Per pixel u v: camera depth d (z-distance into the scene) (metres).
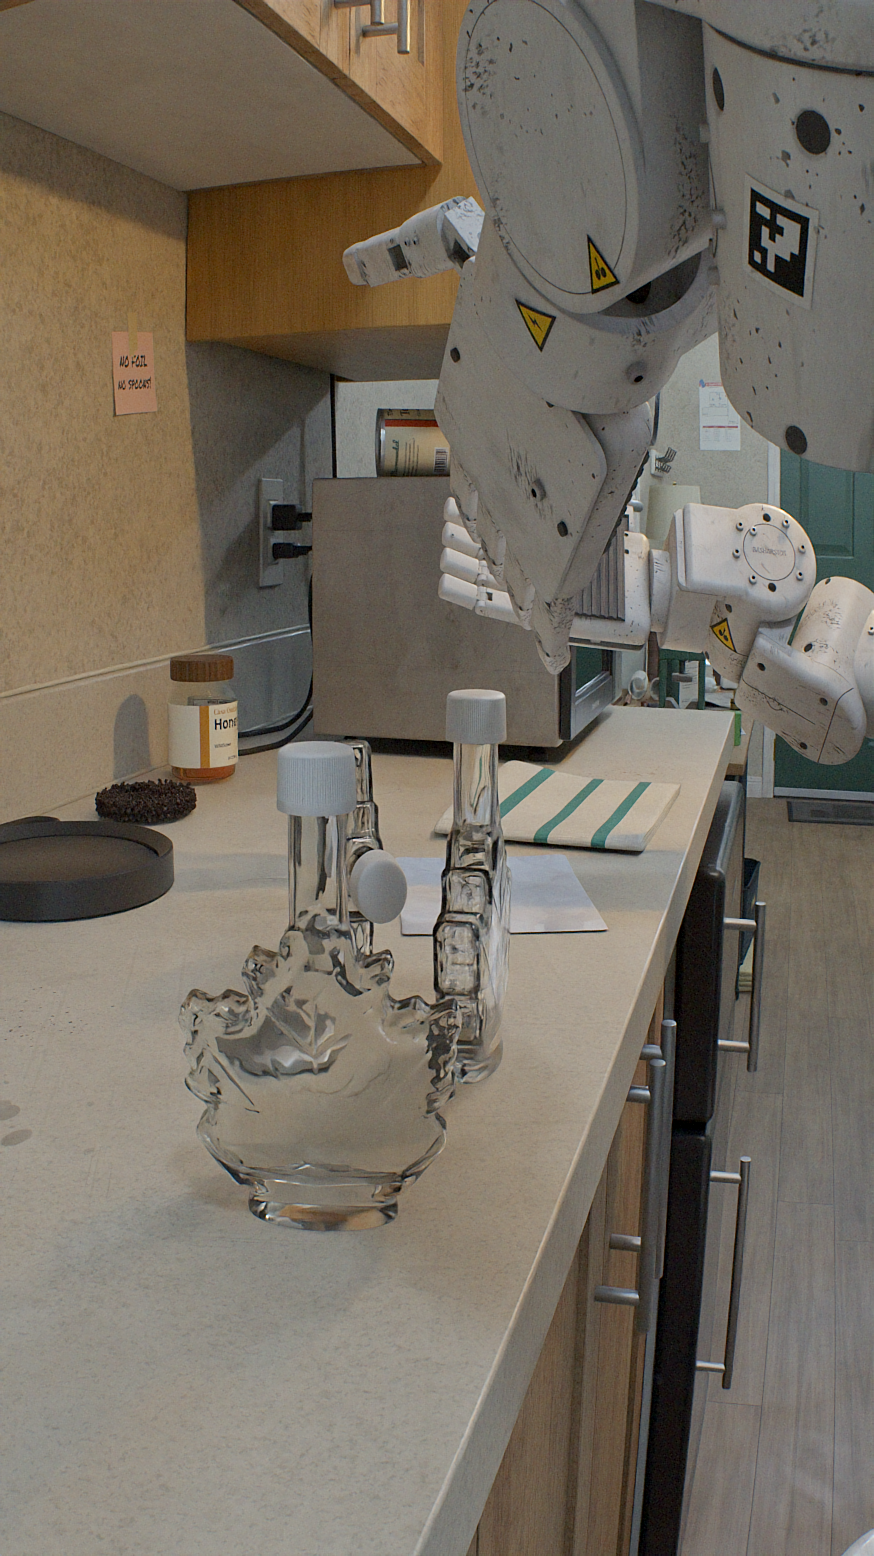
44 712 1.154
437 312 1.335
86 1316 0.406
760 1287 2.227
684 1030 1.315
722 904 1.294
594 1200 0.852
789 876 4.986
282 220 1.376
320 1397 0.372
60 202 1.156
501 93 0.317
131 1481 0.327
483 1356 0.393
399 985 0.732
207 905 0.881
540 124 0.309
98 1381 0.372
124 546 1.320
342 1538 0.311
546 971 0.755
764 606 0.938
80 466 1.227
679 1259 1.342
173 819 1.135
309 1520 0.317
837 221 0.240
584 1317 0.853
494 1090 0.594
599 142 0.291
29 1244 0.448
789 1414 1.857
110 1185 0.497
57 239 1.157
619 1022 0.675
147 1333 0.400
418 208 1.328
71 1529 0.305
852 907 4.553
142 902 0.874
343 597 1.437
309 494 1.820
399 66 1.156
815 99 0.228
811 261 0.249
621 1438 1.225
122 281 1.283
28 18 0.836
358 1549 0.307
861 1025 3.447
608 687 1.643
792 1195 2.554
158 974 0.743
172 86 1.026
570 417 0.399
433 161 1.298
